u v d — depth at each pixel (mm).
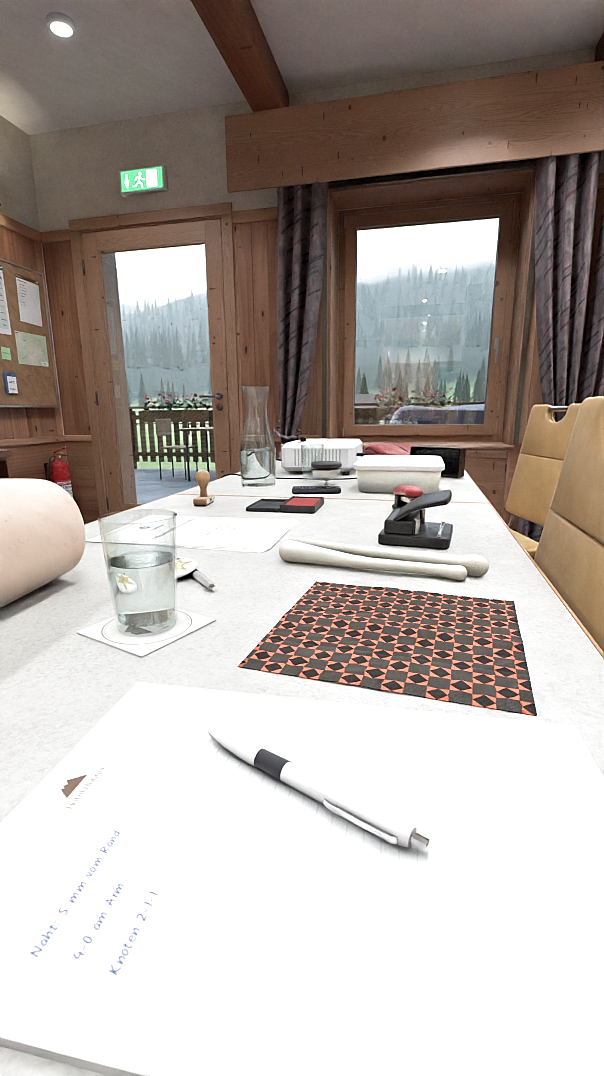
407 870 216
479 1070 150
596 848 226
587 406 827
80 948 186
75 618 500
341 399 3681
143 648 430
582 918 195
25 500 518
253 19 2381
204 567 662
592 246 2867
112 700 356
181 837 234
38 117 3241
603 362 2872
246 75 2616
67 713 341
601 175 2773
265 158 2974
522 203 3111
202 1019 163
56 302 3689
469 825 239
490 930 191
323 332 3273
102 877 214
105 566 670
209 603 536
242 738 305
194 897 205
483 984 173
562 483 872
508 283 3264
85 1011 166
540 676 383
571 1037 157
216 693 355
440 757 287
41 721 333
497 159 2715
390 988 172
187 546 760
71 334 3722
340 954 183
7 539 477
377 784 266
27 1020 163
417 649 425
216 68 2800
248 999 169
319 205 2992
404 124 2774
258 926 193
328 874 215
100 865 220
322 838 233
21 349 3430
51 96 3028
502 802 253
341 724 318
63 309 3689
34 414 3623
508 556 697
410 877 213
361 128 2825
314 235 3005
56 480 3688
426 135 2763
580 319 2819
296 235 3047
